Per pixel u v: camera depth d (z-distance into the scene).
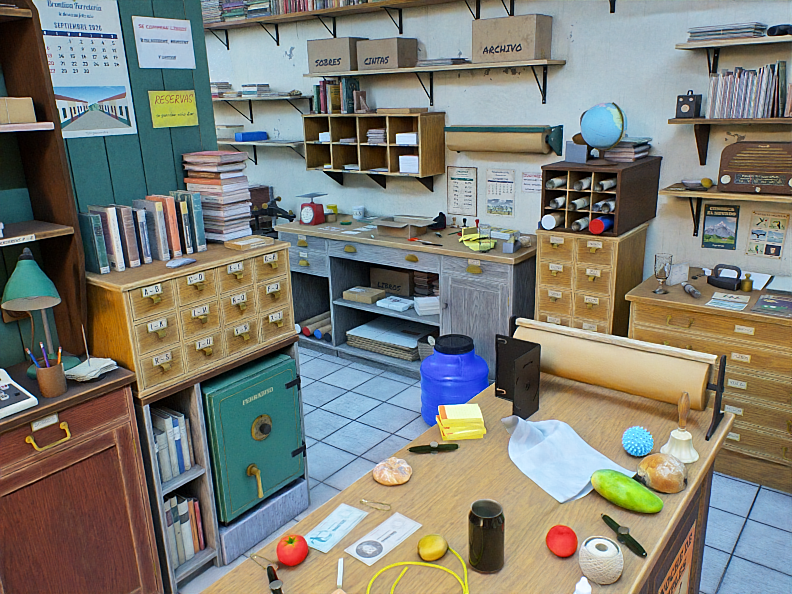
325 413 3.888
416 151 4.510
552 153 3.935
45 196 2.176
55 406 1.993
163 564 2.466
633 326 3.224
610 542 1.207
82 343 2.298
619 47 3.557
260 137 5.269
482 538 1.177
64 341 2.376
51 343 2.212
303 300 4.983
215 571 2.632
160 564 2.481
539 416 1.767
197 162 2.635
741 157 3.125
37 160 2.144
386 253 4.132
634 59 3.527
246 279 2.531
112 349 2.273
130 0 2.422
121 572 2.300
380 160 4.655
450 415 1.655
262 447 2.692
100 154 2.420
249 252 2.517
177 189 2.695
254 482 2.688
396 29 4.366
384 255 4.146
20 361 2.315
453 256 3.829
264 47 5.127
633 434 1.542
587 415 1.765
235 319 2.520
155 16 2.506
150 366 2.258
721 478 3.140
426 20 4.215
